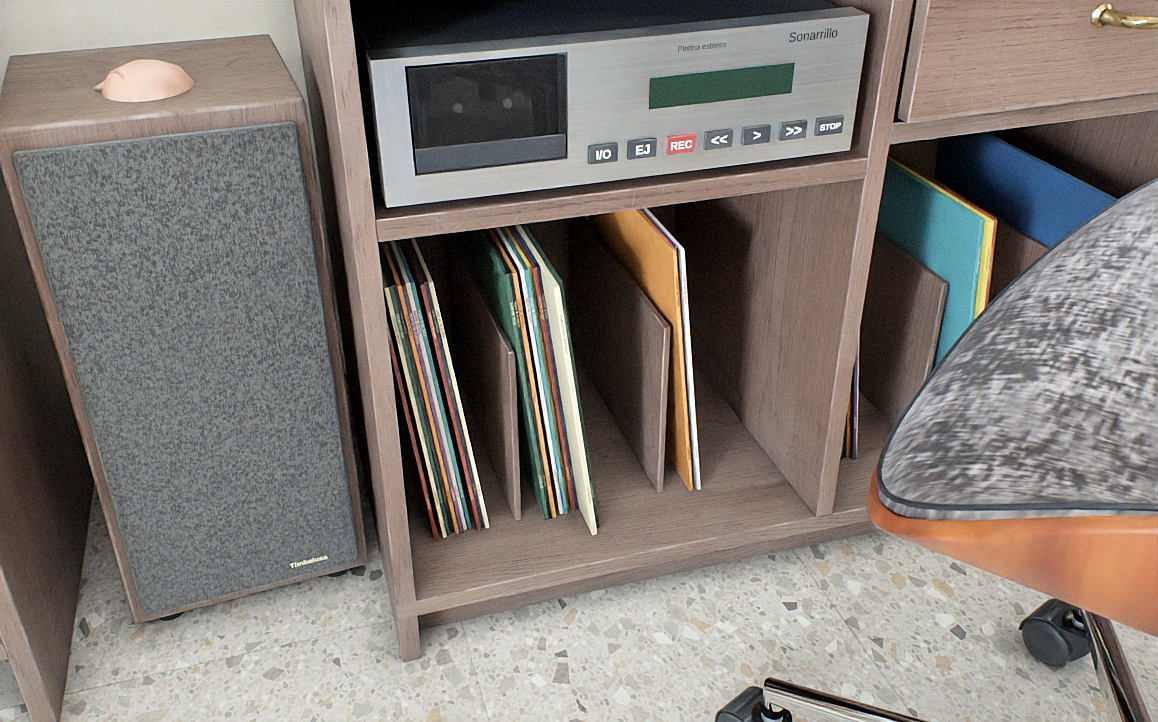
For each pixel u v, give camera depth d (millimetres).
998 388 661
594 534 1163
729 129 915
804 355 1152
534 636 1145
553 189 920
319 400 1086
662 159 914
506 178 881
